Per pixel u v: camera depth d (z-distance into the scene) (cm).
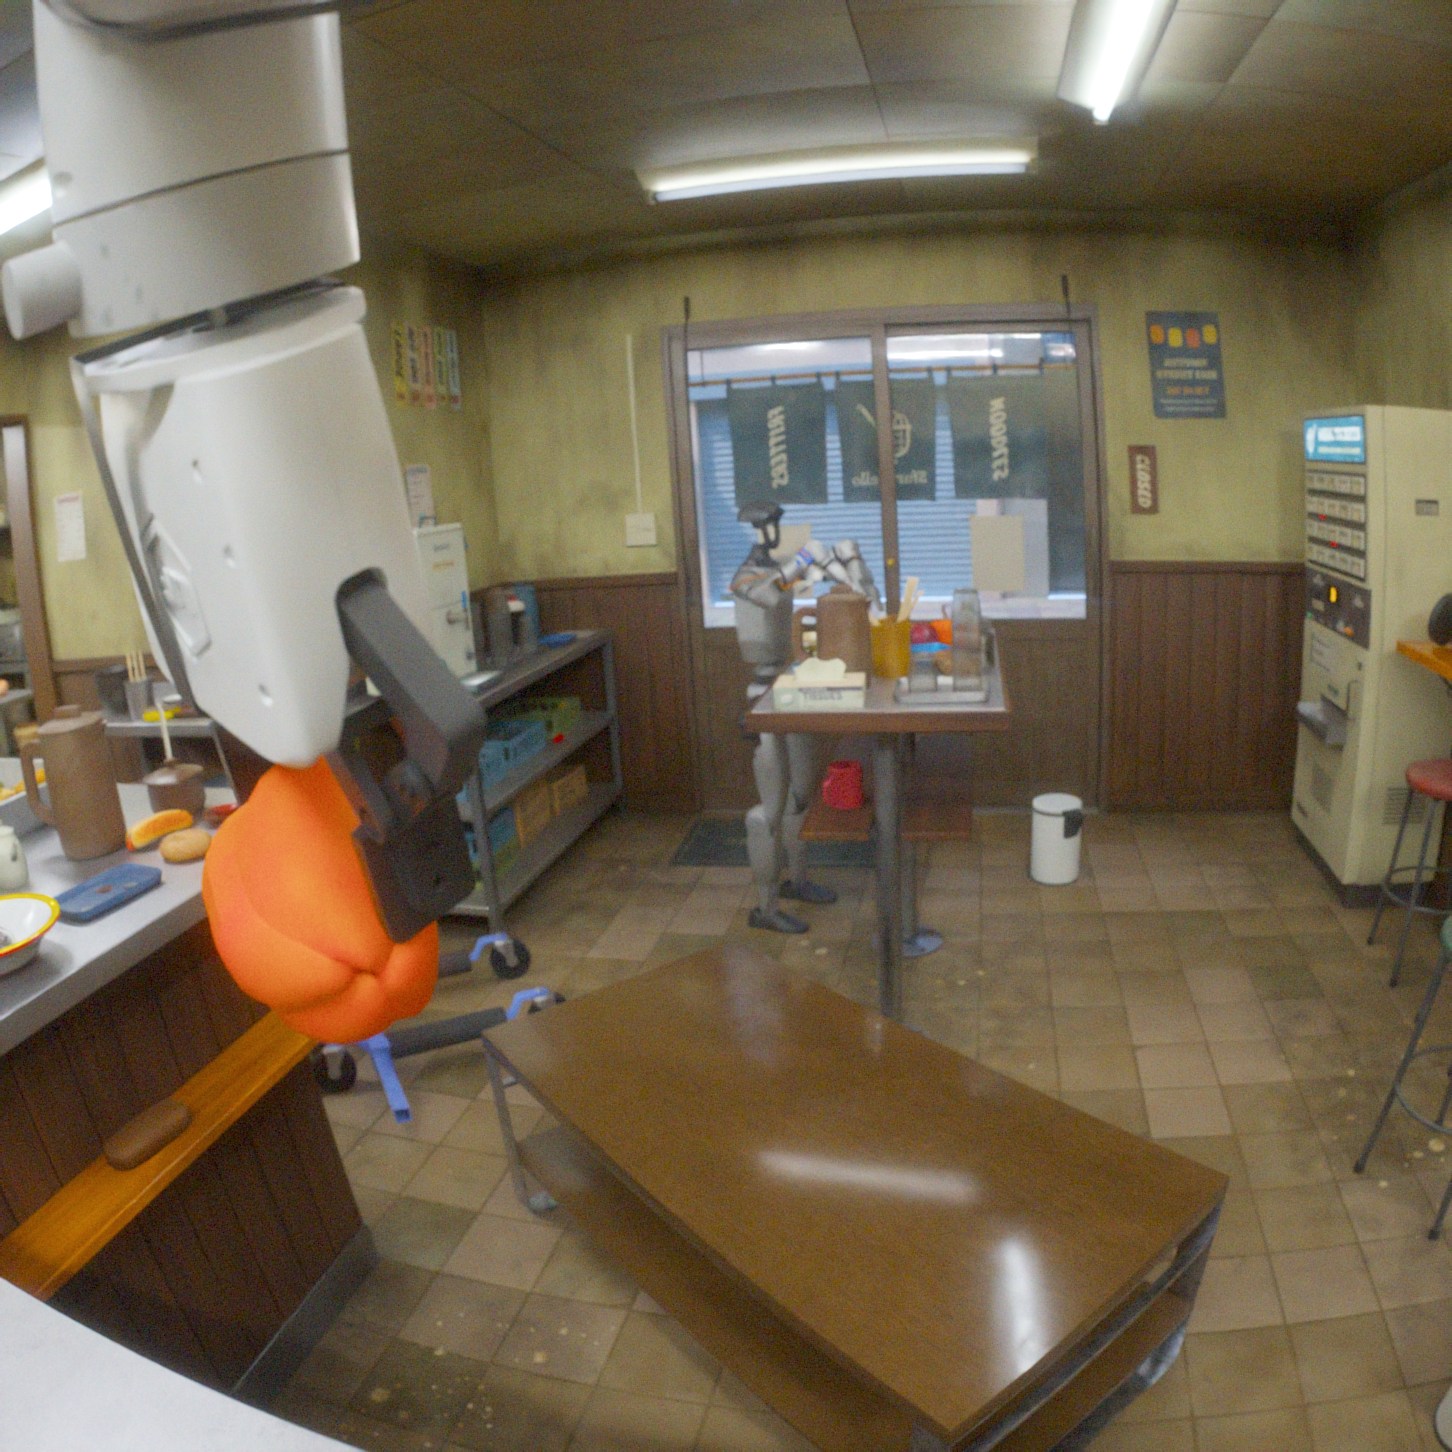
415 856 25.6
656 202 323.7
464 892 28.6
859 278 365.0
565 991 287.6
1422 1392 110.2
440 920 339.6
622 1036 180.5
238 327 20.2
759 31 181.1
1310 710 315.1
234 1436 40.6
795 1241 124.4
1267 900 301.8
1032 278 350.4
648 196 291.3
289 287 23.1
